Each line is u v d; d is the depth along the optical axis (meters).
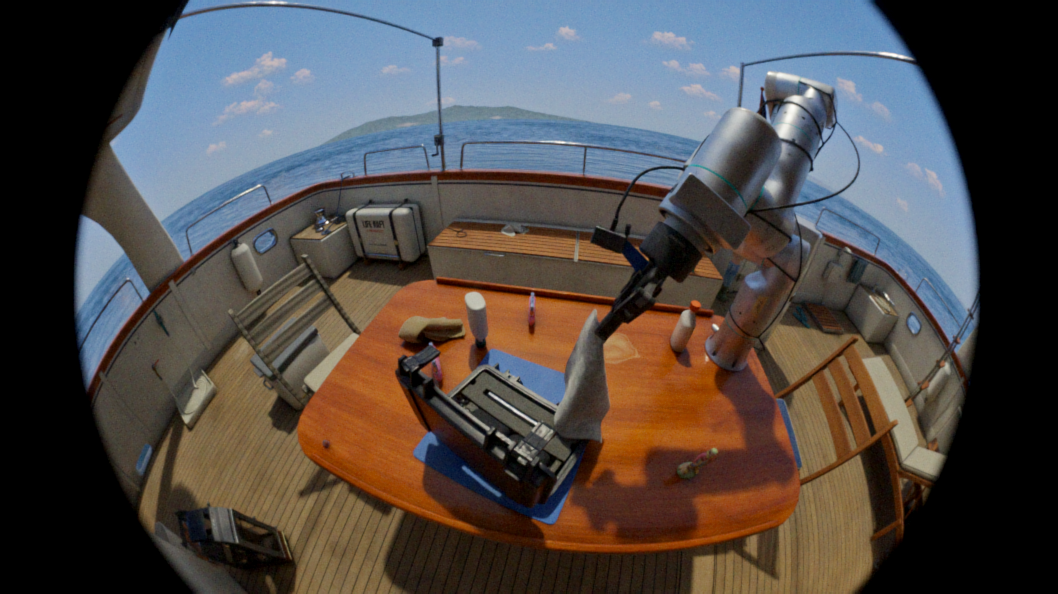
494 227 2.192
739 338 0.603
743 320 0.582
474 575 0.657
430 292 0.949
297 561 0.477
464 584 0.617
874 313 1.348
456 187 2.221
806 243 0.414
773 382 1.348
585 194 2.057
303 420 0.491
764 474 0.375
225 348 1.421
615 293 1.884
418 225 2.398
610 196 2.023
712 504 0.358
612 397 0.609
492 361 0.698
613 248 0.326
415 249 2.414
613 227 0.341
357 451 0.460
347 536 0.689
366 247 2.434
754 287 0.538
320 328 1.767
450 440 0.371
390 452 0.473
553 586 0.624
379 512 0.829
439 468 0.456
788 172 0.275
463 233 2.095
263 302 0.760
